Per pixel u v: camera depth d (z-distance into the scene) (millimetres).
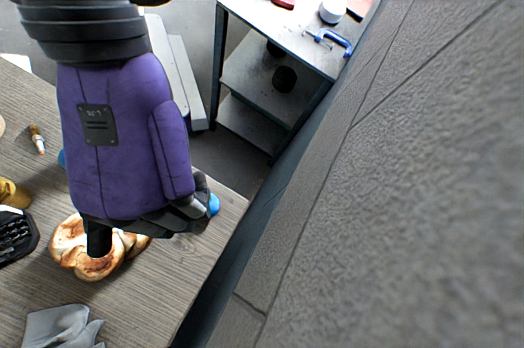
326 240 210
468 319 87
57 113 604
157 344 504
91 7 215
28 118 586
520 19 158
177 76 1432
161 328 513
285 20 955
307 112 1111
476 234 99
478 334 83
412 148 172
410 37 347
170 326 517
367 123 292
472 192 111
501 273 86
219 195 627
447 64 202
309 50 937
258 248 473
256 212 898
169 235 374
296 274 231
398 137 200
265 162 1700
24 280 493
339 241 189
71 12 212
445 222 114
